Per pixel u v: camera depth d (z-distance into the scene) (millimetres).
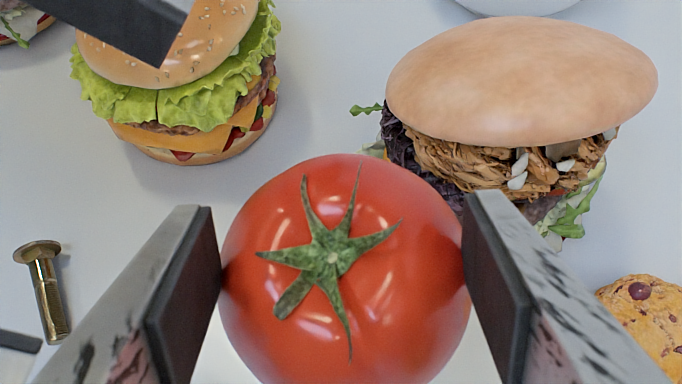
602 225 287
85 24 86
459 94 196
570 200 262
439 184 227
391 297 85
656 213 290
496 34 215
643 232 284
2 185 312
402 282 86
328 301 87
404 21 376
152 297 71
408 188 99
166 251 81
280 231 94
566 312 63
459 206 225
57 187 310
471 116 189
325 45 366
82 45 260
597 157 206
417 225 92
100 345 62
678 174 303
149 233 292
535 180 207
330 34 371
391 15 380
